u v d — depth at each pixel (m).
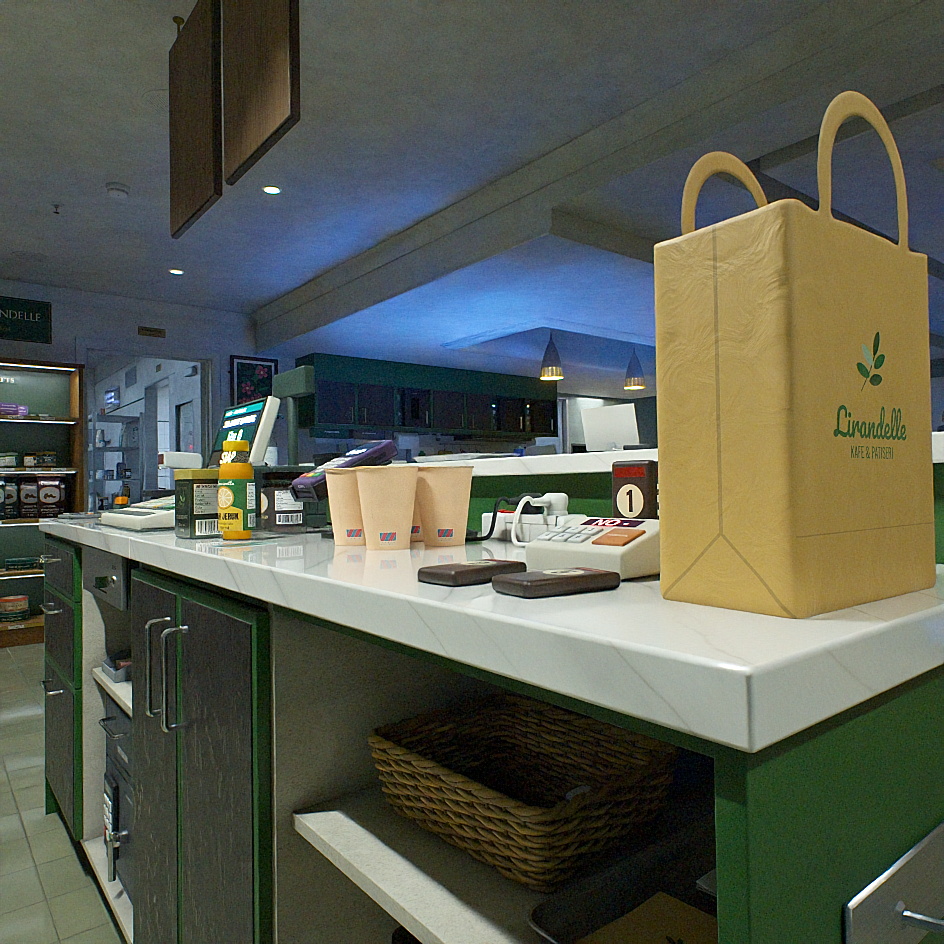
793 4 2.129
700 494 0.485
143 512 1.516
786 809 0.356
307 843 0.843
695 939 0.571
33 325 4.921
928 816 0.470
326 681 0.864
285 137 2.887
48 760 2.115
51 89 2.518
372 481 0.921
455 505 0.978
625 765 0.892
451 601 0.516
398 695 0.927
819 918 0.374
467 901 0.647
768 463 0.444
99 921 1.632
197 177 1.967
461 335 5.279
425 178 3.294
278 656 0.826
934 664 0.455
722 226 0.471
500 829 0.677
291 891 0.829
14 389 4.828
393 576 0.663
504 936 0.597
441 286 3.964
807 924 0.366
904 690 0.451
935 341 6.047
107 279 4.801
